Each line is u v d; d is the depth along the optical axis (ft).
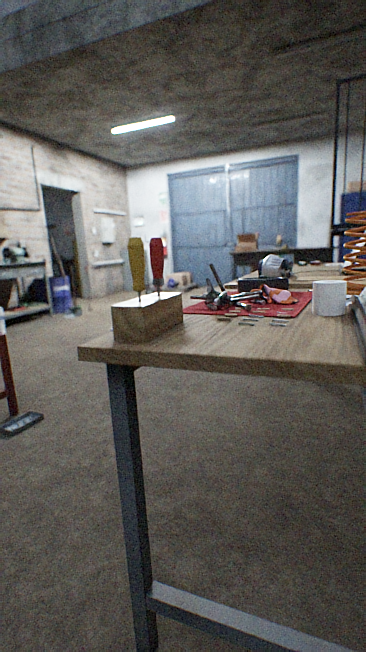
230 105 17.227
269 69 13.891
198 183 26.834
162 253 2.470
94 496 4.618
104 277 26.124
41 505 4.507
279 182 24.654
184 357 1.910
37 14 10.493
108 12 9.681
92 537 3.952
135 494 2.414
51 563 3.648
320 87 15.782
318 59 13.340
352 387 7.555
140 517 2.491
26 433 6.376
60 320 17.325
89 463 5.353
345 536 3.774
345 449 5.338
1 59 11.314
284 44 12.202
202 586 3.307
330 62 13.616
